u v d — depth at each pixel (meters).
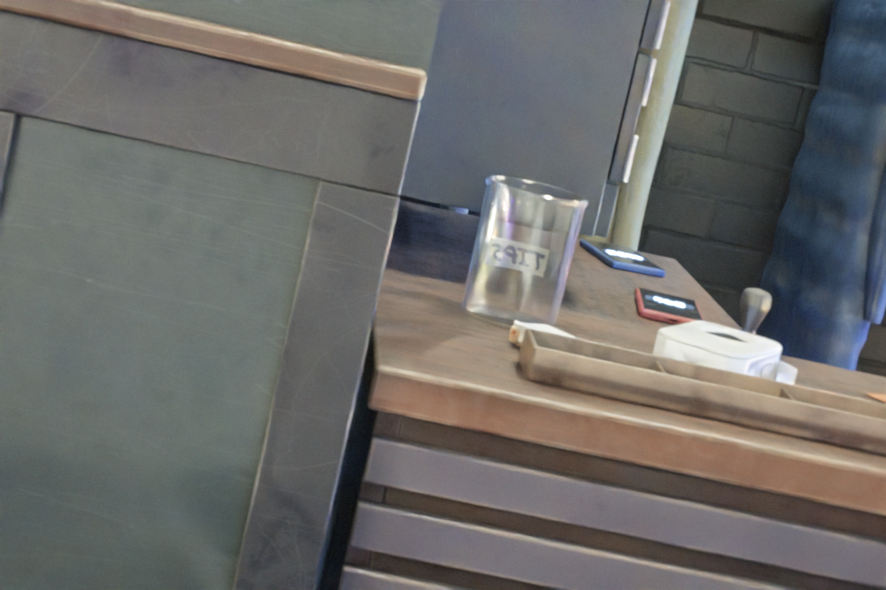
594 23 2.109
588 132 2.130
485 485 1.508
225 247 1.441
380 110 1.419
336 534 1.689
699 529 1.521
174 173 1.429
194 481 1.472
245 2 1.409
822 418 1.557
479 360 1.580
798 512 1.536
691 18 2.901
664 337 1.667
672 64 2.899
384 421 1.510
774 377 1.797
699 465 1.505
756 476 1.509
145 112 1.413
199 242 1.439
